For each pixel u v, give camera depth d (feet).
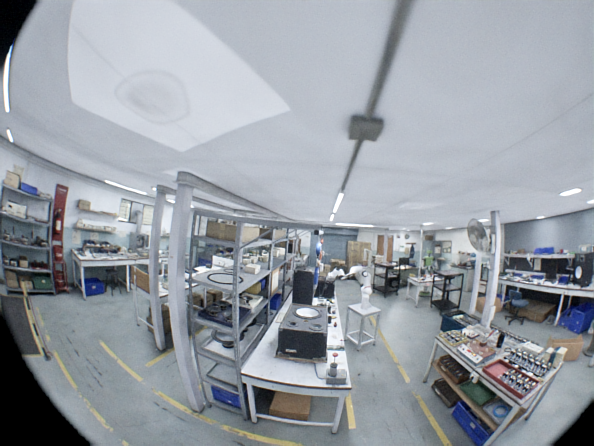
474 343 3.365
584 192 1.747
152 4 0.364
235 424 2.127
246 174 3.577
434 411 2.486
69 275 3.272
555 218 6.508
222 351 3.456
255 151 2.431
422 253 27.035
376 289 17.680
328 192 4.631
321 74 1.085
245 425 2.204
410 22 0.610
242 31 0.726
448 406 2.444
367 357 6.766
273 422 2.592
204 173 3.692
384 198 4.822
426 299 14.656
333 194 4.820
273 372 3.168
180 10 0.483
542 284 5.432
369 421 2.736
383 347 7.585
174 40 0.664
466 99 1.028
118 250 8.016
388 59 0.856
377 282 22.584
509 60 0.555
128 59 0.643
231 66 0.985
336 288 19.604
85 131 1.332
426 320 10.235
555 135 0.876
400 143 1.895
